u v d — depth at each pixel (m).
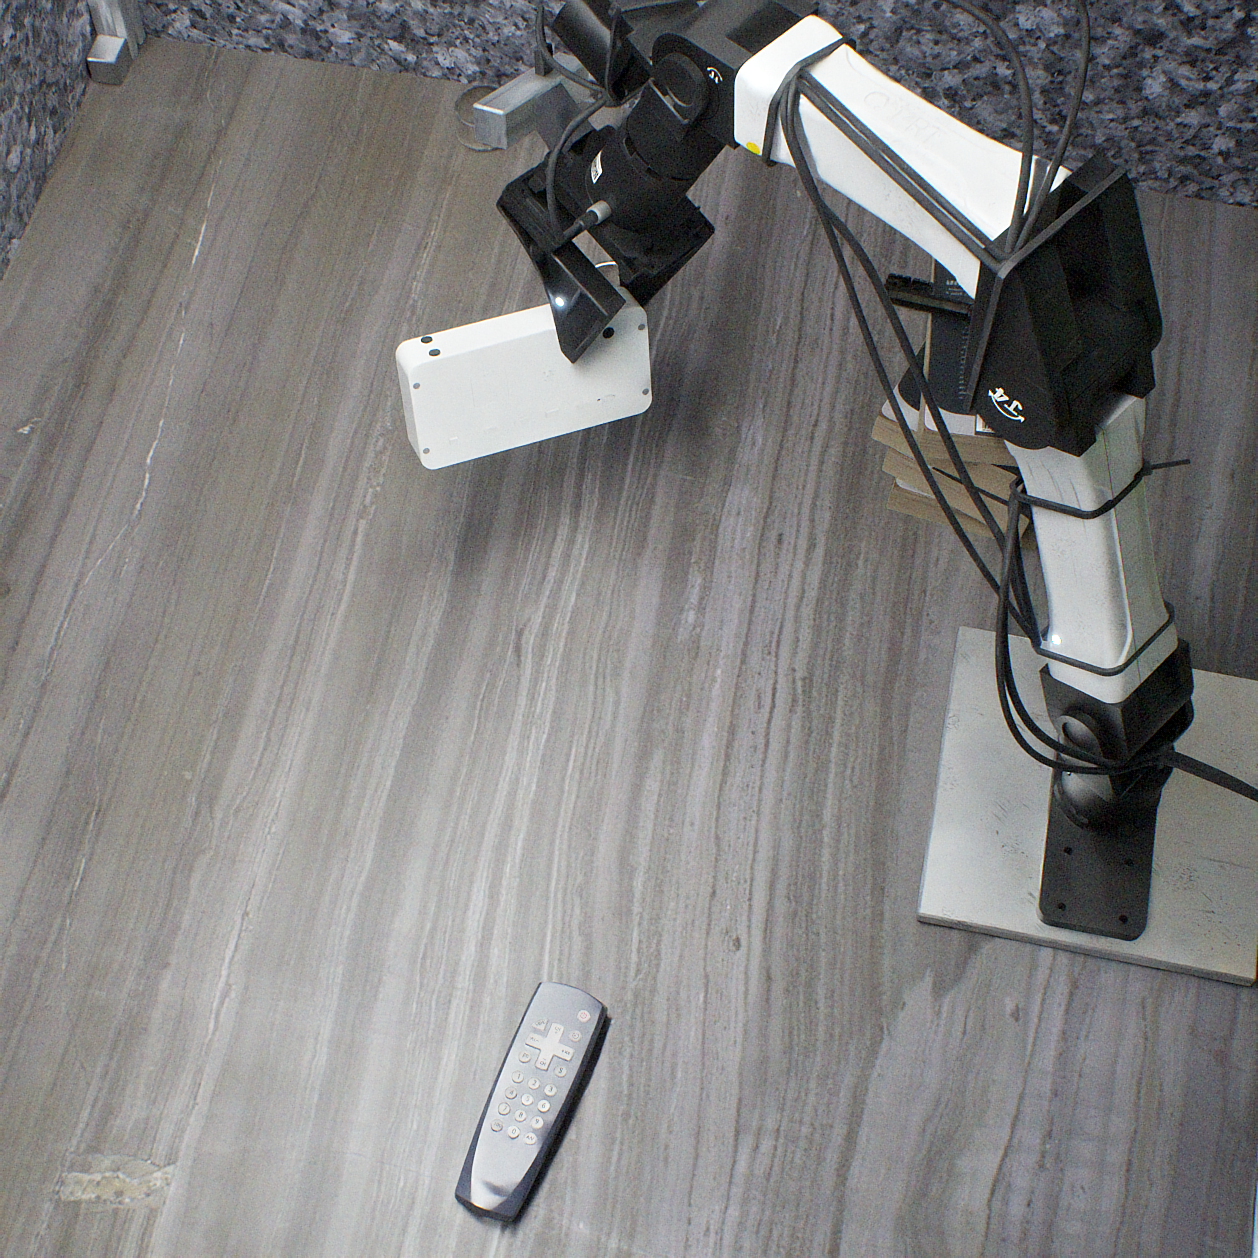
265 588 1.396
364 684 1.359
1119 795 1.204
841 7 1.455
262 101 1.610
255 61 1.631
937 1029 1.238
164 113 1.606
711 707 1.346
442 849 1.302
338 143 1.587
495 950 1.269
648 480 1.431
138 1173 1.207
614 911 1.279
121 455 1.451
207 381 1.480
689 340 1.488
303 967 1.266
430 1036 1.243
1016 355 0.981
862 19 1.460
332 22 1.586
